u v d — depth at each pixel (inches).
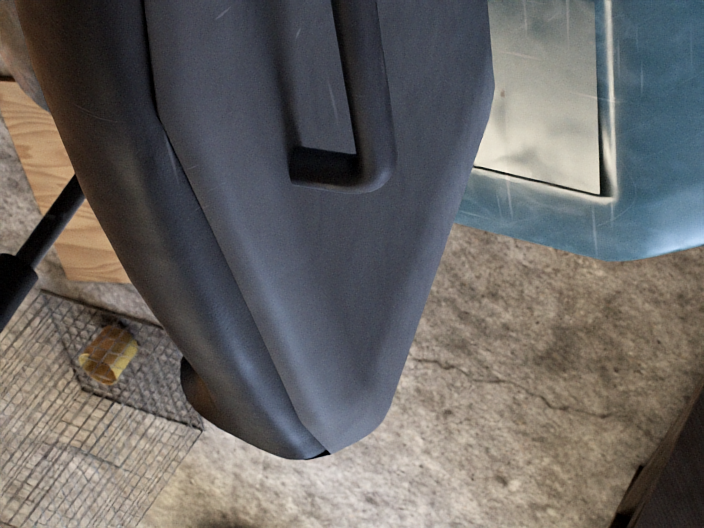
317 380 26.06
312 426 26.94
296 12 22.48
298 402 26.23
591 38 36.94
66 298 108.30
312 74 23.33
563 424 92.26
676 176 39.24
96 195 22.40
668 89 37.36
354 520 111.03
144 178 21.38
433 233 30.14
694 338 82.05
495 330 89.21
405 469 103.45
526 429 94.27
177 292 23.23
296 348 25.21
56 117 21.71
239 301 23.74
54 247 104.74
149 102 20.52
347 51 20.95
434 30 28.63
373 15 20.66
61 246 103.55
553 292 84.70
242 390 25.39
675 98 37.53
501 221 43.00
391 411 99.59
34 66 21.28
